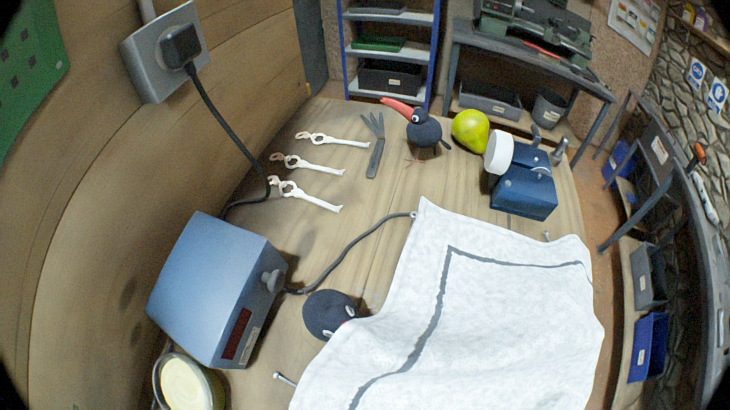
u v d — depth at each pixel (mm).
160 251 247
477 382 192
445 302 252
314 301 210
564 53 1263
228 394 203
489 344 169
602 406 523
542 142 1773
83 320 108
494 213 344
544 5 1022
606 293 977
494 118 1622
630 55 896
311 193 376
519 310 200
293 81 465
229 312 193
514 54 1119
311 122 482
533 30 1104
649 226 1008
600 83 1037
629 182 1246
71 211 109
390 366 151
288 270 305
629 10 570
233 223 348
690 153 487
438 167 400
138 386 167
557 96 1479
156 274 241
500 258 294
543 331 160
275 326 261
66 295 91
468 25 1375
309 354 243
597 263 1109
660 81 717
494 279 262
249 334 225
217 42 251
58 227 91
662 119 778
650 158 836
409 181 384
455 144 432
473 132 378
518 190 305
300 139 452
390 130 457
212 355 167
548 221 329
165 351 222
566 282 211
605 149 1737
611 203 1370
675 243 638
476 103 1622
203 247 231
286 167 411
